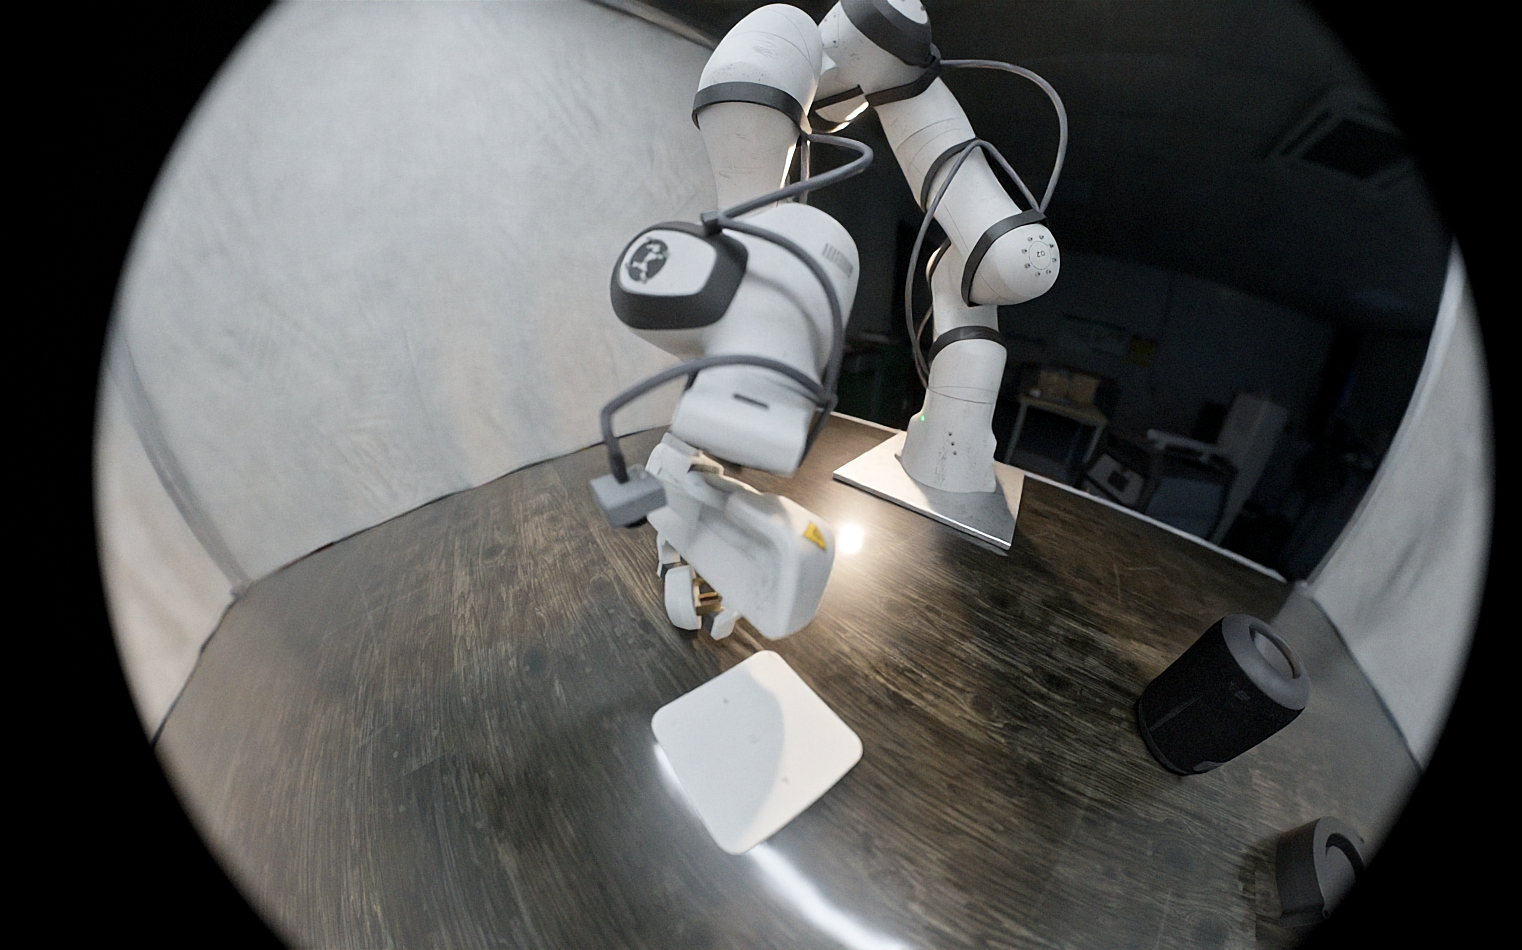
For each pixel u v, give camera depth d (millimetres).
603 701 170
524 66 180
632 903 64
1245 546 1061
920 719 172
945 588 286
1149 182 1217
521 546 299
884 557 329
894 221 2640
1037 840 85
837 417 780
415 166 159
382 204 153
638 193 443
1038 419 4168
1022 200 2542
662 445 258
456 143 187
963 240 288
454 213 241
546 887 57
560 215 368
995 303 326
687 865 89
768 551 177
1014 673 194
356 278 168
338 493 214
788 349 178
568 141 308
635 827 102
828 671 211
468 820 70
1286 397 1575
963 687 191
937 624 247
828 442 624
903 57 162
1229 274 1631
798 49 140
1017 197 2513
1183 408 3005
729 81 146
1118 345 3543
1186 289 2414
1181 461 764
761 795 119
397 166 140
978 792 121
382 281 201
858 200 2172
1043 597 263
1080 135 1150
